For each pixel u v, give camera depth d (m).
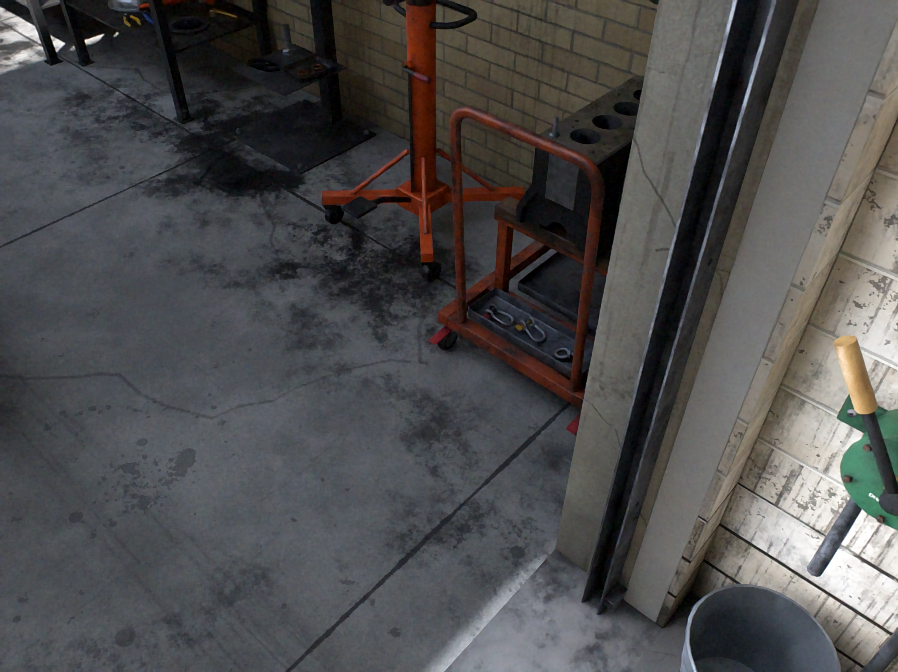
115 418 2.193
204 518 1.962
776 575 1.599
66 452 2.105
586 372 2.117
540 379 2.154
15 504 1.985
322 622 1.768
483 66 2.809
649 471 1.477
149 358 2.364
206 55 3.884
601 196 1.632
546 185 1.965
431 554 1.896
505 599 1.814
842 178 0.965
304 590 1.824
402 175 3.114
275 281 2.632
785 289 1.100
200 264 2.693
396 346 2.413
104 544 1.905
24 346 2.395
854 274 1.149
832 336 1.227
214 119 3.422
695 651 1.673
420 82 2.462
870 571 1.423
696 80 1.028
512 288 2.619
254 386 2.286
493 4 2.638
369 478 2.055
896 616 1.437
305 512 1.978
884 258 1.106
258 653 1.716
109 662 1.698
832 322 1.214
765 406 1.329
